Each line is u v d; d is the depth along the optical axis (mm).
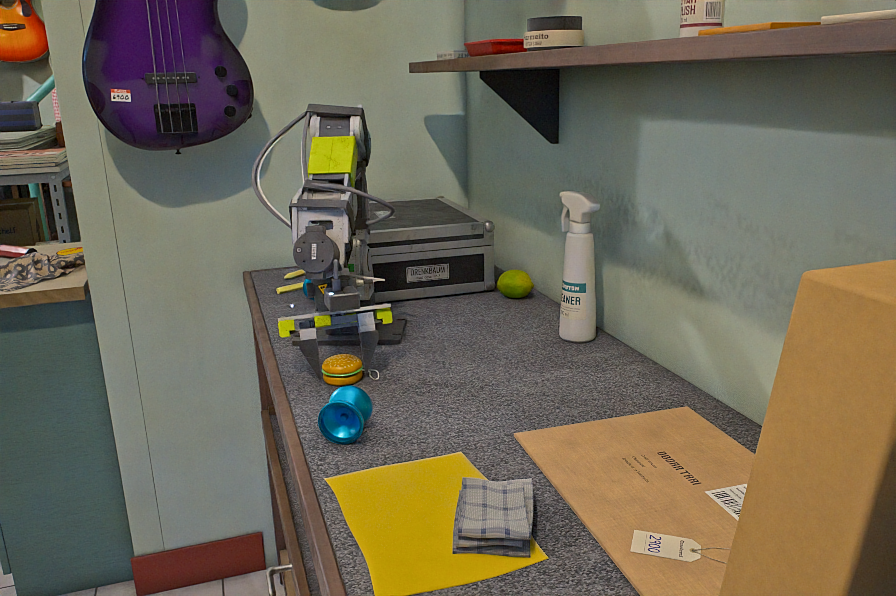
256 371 1808
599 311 1283
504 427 928
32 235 3188
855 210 752
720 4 791
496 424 937
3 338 1674
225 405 1805
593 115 1227
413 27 1712
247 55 1617
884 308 282
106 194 1601
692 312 1031
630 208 1152
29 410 1732
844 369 297
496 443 889
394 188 1797
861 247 750
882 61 704
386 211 1622
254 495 1890
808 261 819
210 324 1743
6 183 2619
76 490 1814
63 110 1535
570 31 1084
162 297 1693
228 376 1789
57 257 1774
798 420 317
